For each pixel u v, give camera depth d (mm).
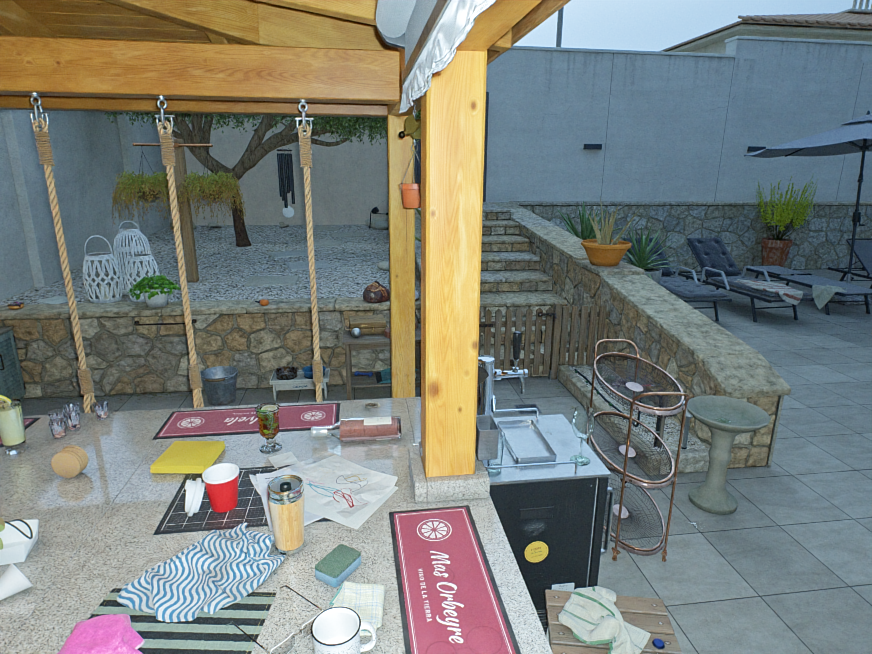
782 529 2931
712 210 9935
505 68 9063
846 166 10385
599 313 4869
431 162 1325
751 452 3500
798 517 3033
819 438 3927
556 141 9502
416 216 7367
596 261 5253
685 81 9532
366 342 4193
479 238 1393
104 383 4492
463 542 1373
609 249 5105
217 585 1207
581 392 4439
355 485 1617
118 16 2511
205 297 4914
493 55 2194
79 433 1915
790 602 2438
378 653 1063
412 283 3187
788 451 3742
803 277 8028
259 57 1957
